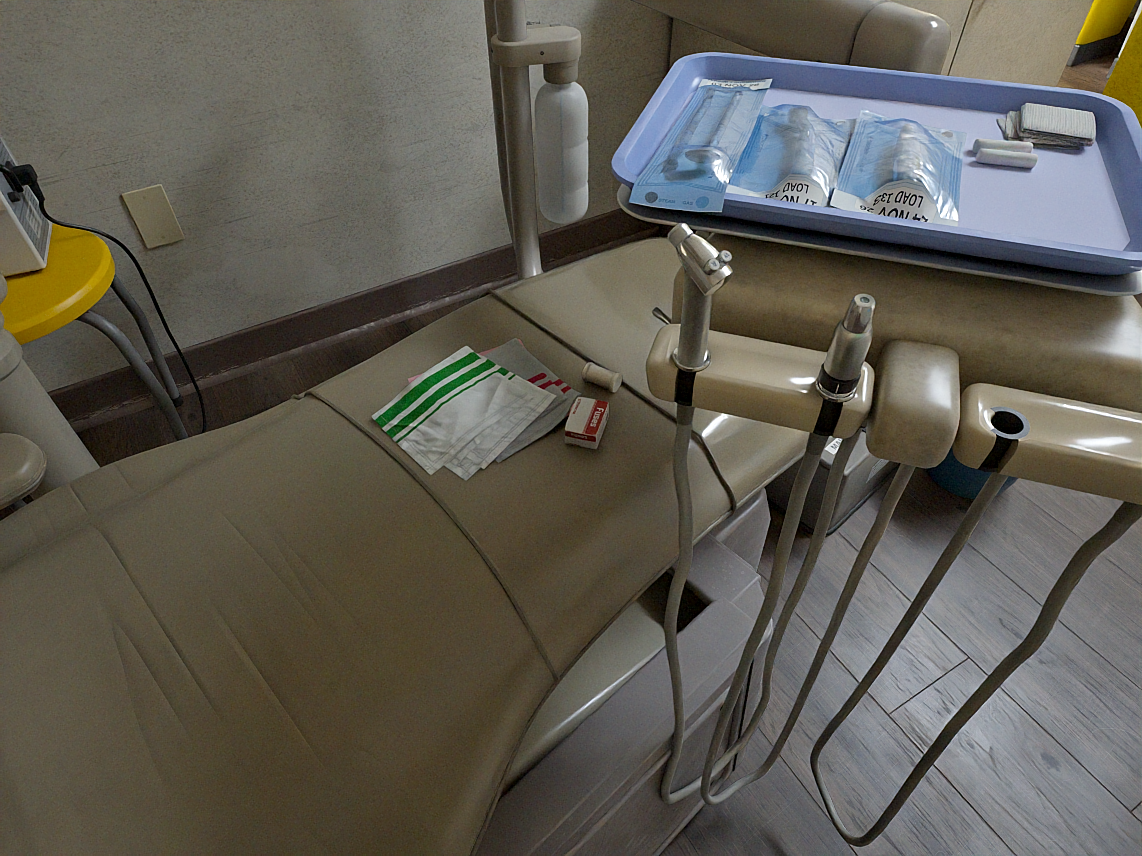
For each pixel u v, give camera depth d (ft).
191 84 4.258
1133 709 3.663
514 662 2.117
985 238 1.405
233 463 2.554
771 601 1.945
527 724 2.109
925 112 1.932
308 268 5.330
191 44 4.140
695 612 3.101
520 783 2.421
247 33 4.245
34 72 3.864
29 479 2.419
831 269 1.580
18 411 3.428
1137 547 4.329
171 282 4.892
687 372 1.476
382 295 5.750
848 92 2.015
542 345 2.848
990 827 3.301
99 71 4.002
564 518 2.275
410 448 2.498
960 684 3.764
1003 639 3.934
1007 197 1.620
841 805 3.373
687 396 1.529
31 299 3.682
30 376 3.474
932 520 4.486
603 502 2.315
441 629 2.082
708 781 2.826
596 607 2.232
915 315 1.464
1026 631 3.965
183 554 2.344
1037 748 3.538
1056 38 5.837
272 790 1.866
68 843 1.810
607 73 5.601
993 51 5.535
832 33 2.199
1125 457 1.279
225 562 2.307
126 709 2.051
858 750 3.543
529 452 2.464
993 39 5.449
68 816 1.857
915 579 4.199
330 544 2.300
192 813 1.852
